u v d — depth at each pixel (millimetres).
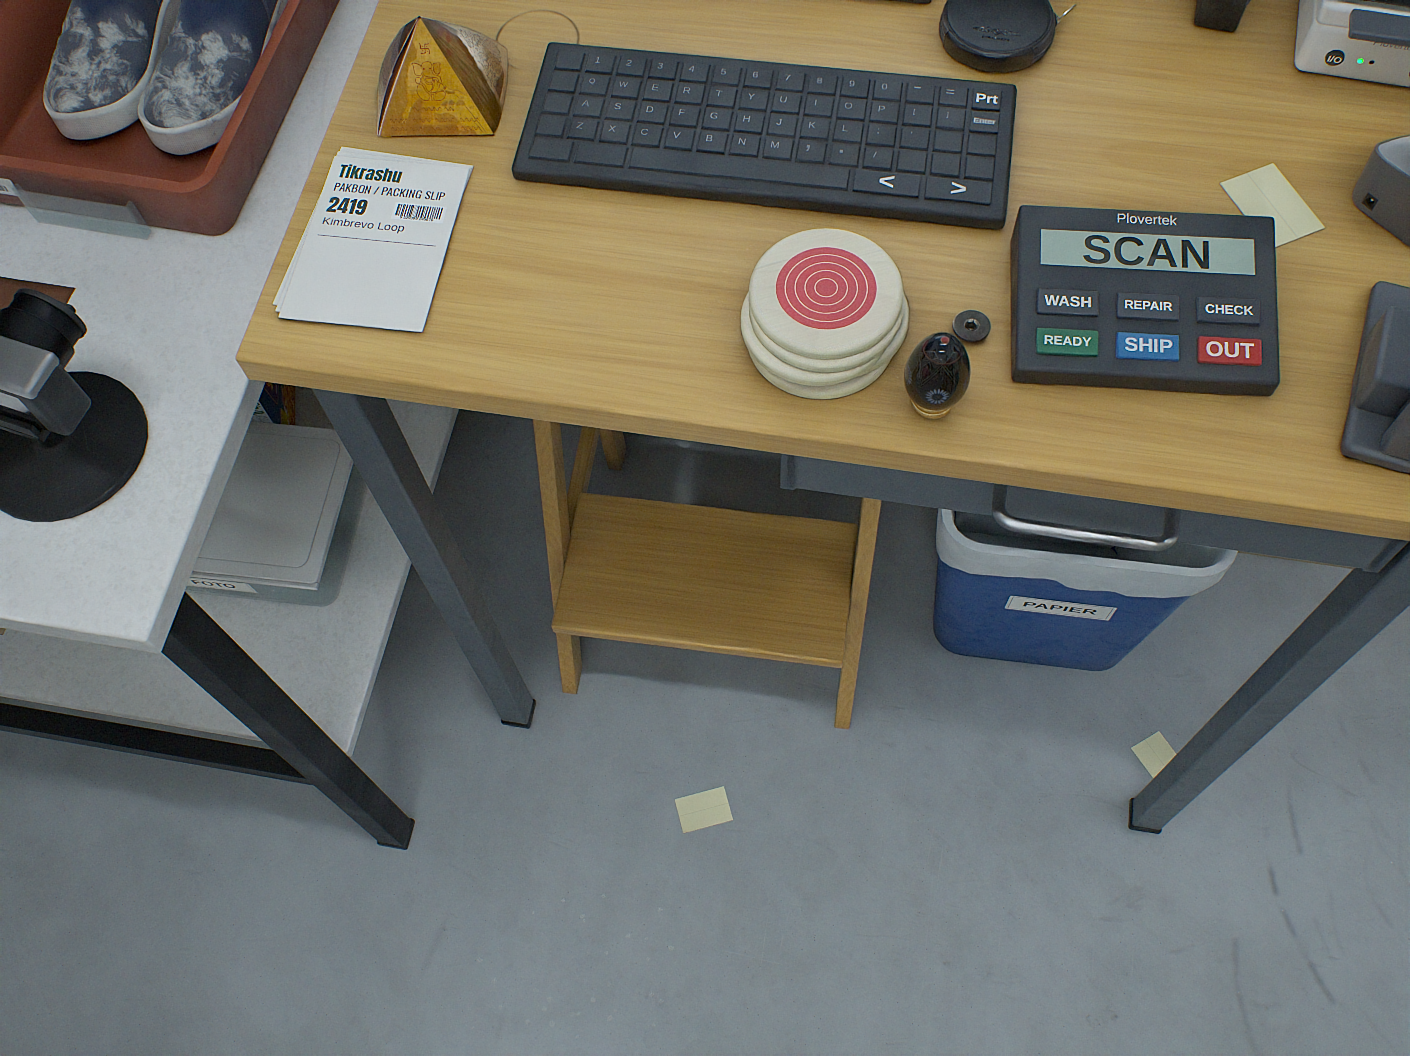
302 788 1709
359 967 1607
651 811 1677
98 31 1124
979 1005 1559
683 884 1635
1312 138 968
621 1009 1573
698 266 939
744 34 1037
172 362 1042
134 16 1135
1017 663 1745
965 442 867
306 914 1637
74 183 1058
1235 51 1009
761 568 1557
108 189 1056
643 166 962
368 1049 1565
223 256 1087
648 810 1678
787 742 1710
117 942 1632
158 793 1714
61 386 904
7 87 1137
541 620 1800
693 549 1572
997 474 871
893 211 941
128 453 995
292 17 1101
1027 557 1396
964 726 1710
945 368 821
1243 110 983
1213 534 961
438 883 1648
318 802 1700
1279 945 1575
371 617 1484
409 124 998
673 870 1643
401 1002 1587
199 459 1002
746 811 1672
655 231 955
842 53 1024
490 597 1818
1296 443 857
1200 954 1575
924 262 933
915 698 1729
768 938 1603
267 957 1616
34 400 887
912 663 1751
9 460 995
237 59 1121
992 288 921
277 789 1710
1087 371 867
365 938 1622
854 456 884
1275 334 866
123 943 1631
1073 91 998
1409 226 910
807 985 1577
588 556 1573
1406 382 817
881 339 857
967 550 1408
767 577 1552
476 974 1598
